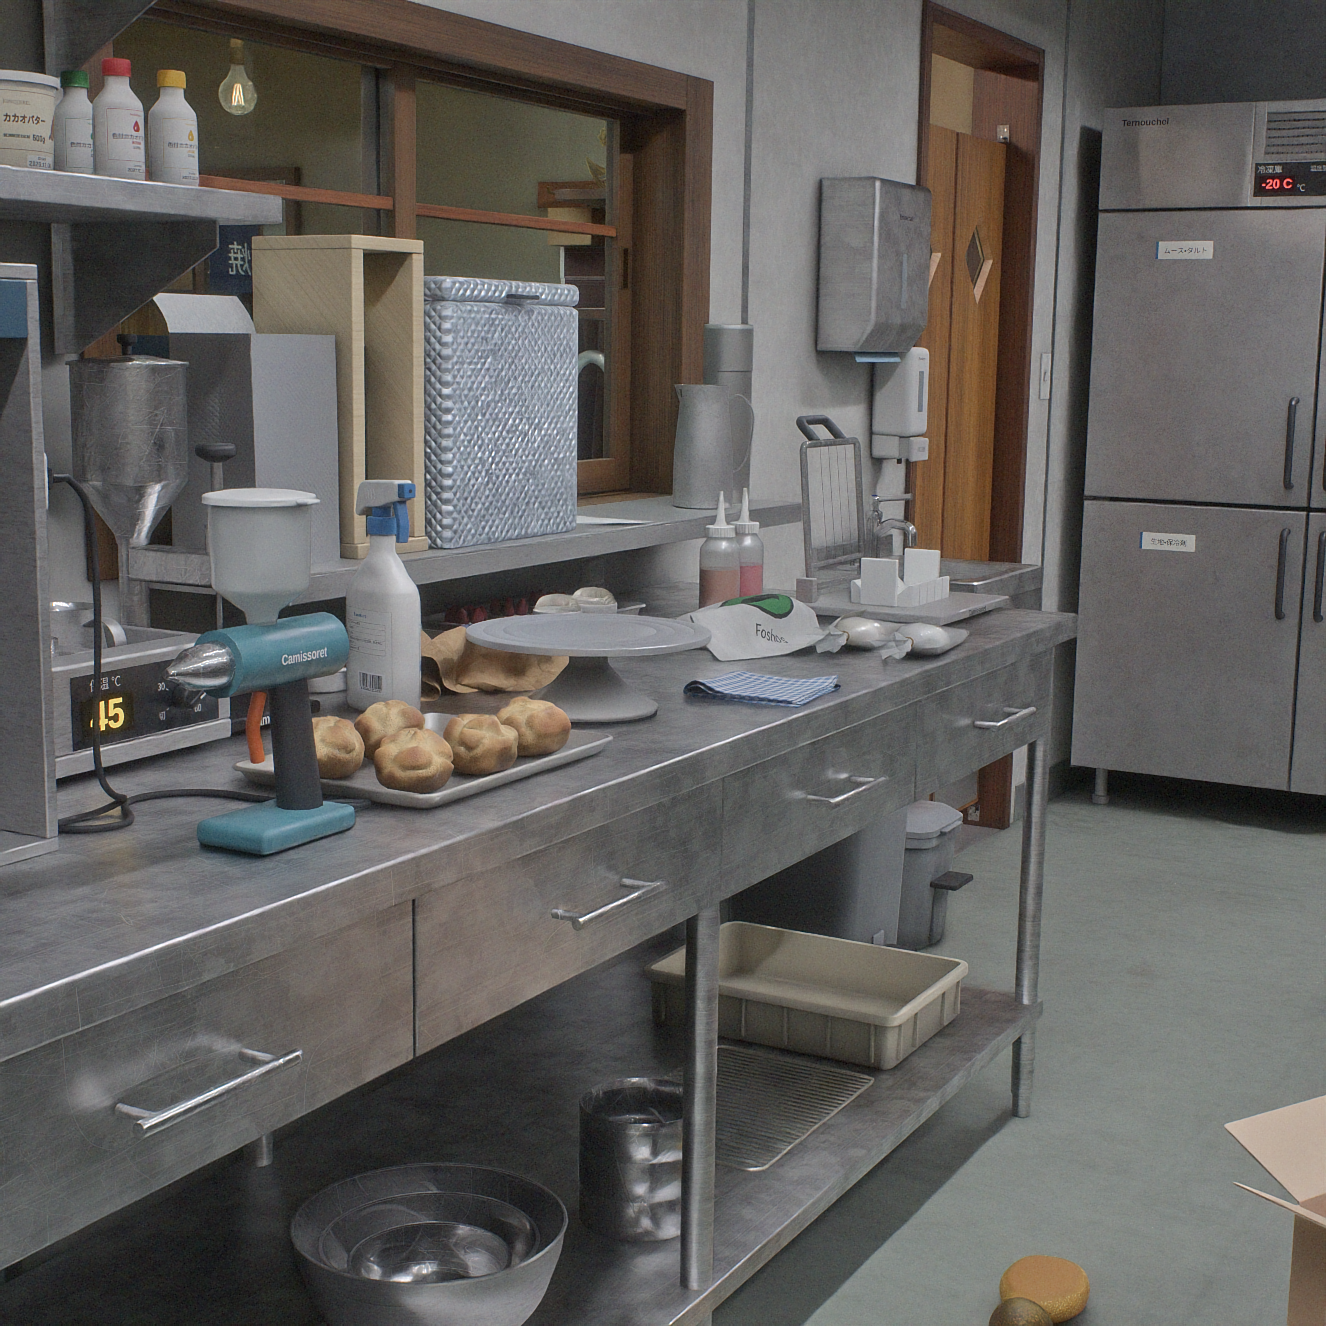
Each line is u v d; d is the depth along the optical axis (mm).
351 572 2306
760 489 3788
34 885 1503
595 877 1922
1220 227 5088
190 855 1597
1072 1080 3443
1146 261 5194
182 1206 2433
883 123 4134
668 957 3162
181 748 2005
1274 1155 2402
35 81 1879
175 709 1946
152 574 2147
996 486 5109
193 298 2332
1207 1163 3099
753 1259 2336
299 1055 1473
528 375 2641
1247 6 5739
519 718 1965
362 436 2375
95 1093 1349
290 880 1528
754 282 3684
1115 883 4722
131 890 1494
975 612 3052
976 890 4642
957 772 2794
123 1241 2336
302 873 1549
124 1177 1382
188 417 2277
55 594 2237
